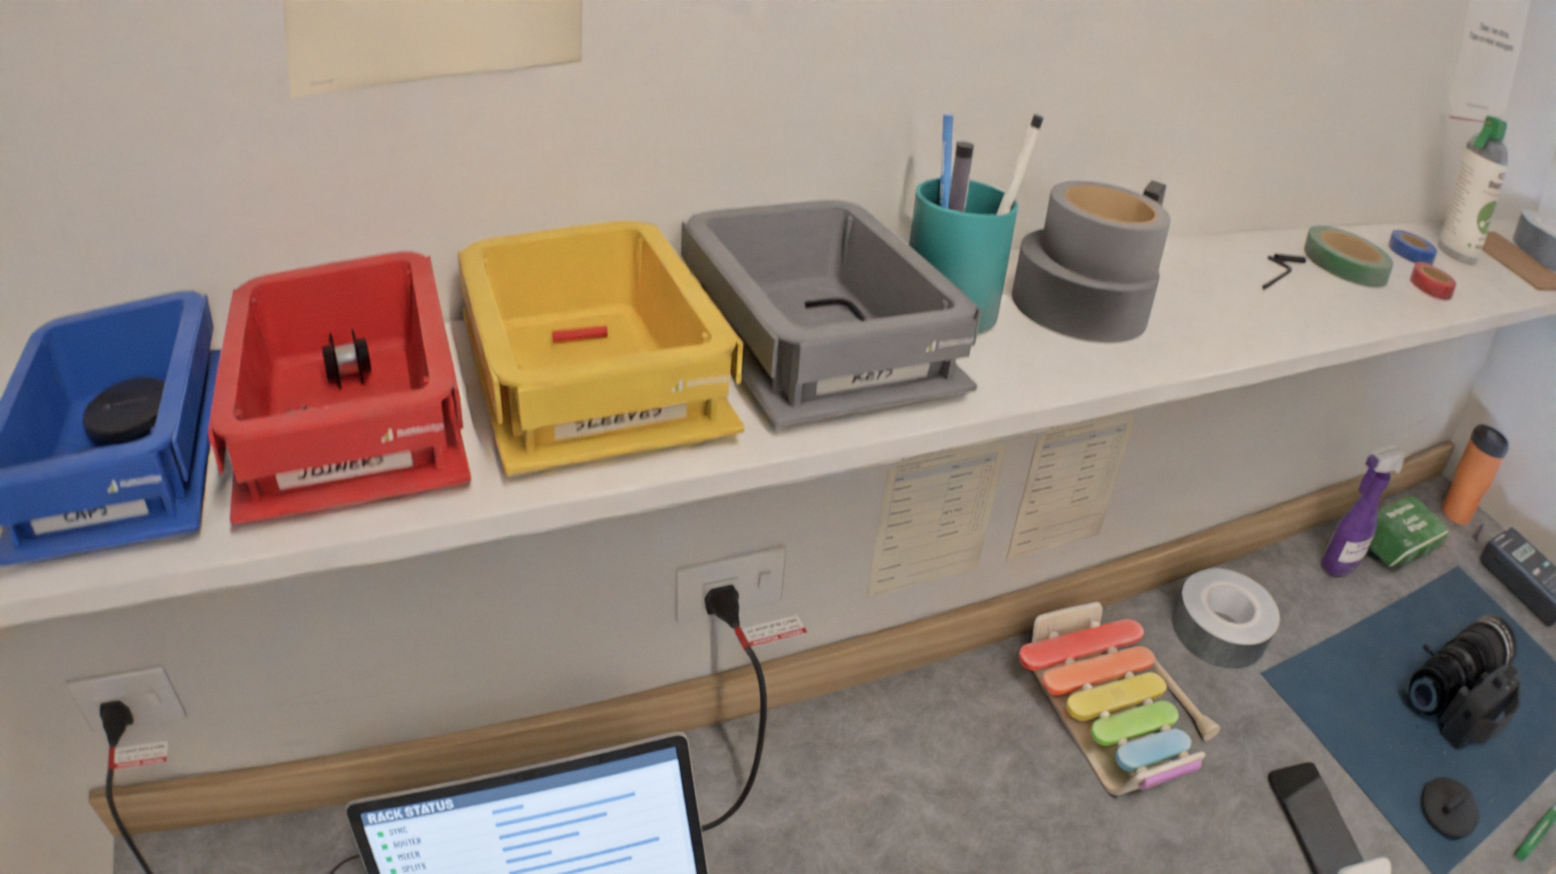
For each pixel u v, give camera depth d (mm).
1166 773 991
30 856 851
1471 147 1001
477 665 951
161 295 614
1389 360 1333
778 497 979
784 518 999
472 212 703
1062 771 1071
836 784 1049
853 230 778
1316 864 935
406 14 601
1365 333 846
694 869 877
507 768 1021
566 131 697
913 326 628
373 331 685
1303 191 1041
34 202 547
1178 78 880
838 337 610
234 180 612
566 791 812
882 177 823
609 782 826
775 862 961
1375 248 982
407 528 543
